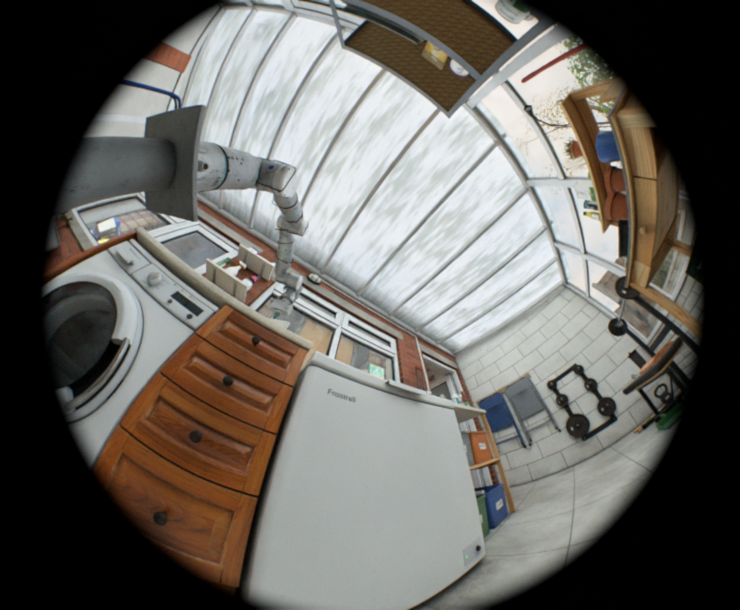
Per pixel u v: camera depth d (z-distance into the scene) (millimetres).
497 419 1622
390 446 425
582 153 312
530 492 566
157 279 302
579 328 1258
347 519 200
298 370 500
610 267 664
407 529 215
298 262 1926
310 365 519
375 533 188
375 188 1355
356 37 342
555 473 655
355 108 900
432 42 223
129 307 190
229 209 1590
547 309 1790
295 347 556
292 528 139
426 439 517
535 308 1984
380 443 417
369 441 405
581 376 1010
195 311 377
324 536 149
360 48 399
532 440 1114
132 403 121
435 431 573
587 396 846
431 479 381
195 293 411
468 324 2372
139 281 257
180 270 396
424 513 269
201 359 314
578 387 988
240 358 395
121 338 146
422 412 622
